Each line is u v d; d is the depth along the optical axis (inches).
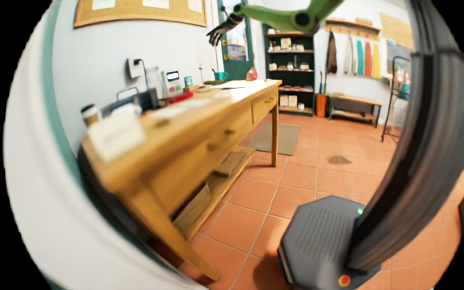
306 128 79.67
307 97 99.62
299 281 13.30
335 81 84.89
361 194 34.48
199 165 14.04
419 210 4.81
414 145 7.32
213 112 13.26
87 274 2.07
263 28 81.07
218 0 37.02
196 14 30.83
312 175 46.09
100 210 9.99
